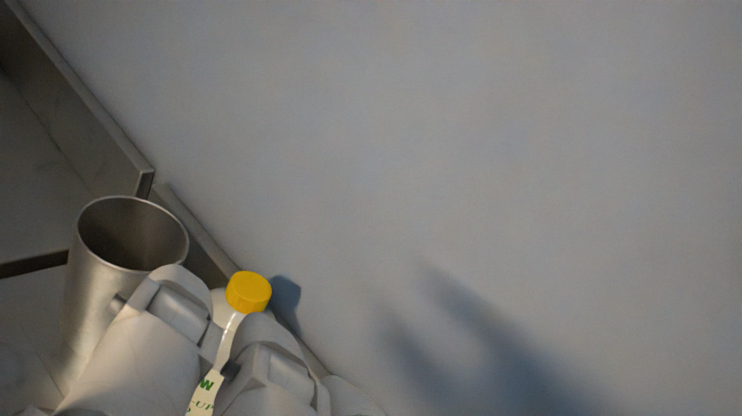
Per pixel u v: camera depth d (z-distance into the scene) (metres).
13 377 0.521
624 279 0.397
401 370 0.521
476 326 0.470
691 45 0.350
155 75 0.664
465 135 0.451
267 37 0.554
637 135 0.378
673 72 0.359
